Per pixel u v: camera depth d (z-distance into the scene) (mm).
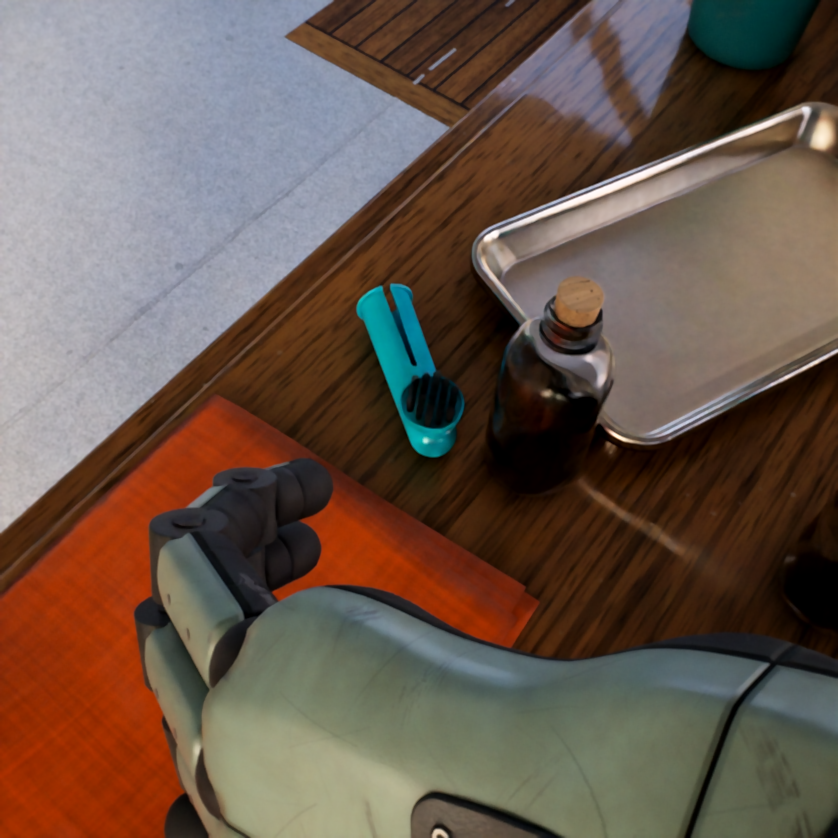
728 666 130
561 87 543
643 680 130
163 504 381
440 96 1652
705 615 382
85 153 1519
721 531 402
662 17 584
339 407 420
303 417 415
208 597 174
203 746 163
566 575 386
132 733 335
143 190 1487
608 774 125
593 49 562
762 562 396
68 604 359
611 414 428
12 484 1210
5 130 1531
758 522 406
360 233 509
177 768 215
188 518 203
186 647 182
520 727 134
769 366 449
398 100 1640
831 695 123
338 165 1548
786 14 530
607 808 124
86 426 1262
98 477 422
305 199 1504
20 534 405
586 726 129
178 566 186
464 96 1657
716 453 422
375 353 436
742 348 453
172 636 201
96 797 323
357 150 1569
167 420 411
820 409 439
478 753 135
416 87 1659
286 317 443
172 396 447
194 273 1410
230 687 155
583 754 128
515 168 506
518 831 129
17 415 1261
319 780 145
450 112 1633
